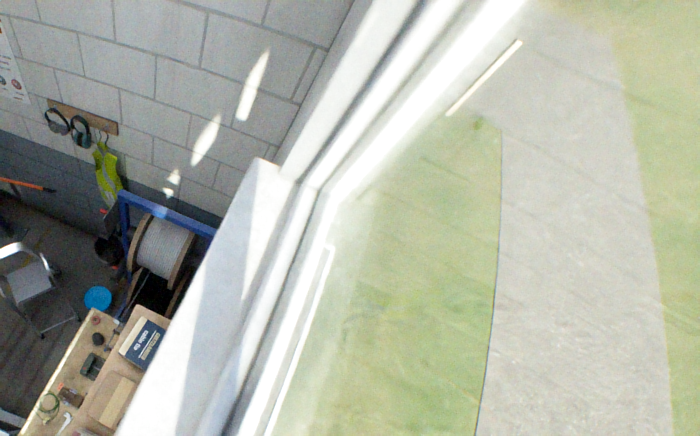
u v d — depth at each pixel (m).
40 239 3.287
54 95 1.733
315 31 0.918
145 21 1.140
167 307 2.488
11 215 3.378
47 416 1.910
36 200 3.182
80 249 3.249
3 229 3.095
